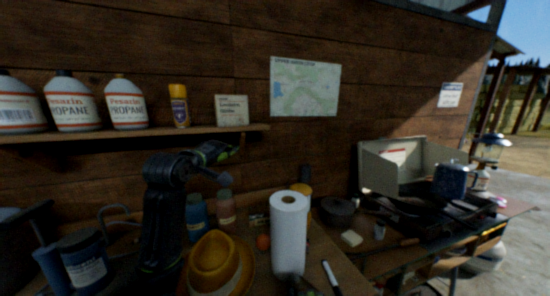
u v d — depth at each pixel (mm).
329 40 831
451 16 1049
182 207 317
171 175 271
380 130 1103
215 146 428
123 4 560
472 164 3857
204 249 513
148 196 277
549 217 1980
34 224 394
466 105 1347
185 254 601
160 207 272
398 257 638
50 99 457
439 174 912
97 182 663
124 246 641
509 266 1378
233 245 514
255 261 569
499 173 3320
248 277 510
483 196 1044
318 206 984
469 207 890
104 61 580
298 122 890
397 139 1082
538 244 1594
